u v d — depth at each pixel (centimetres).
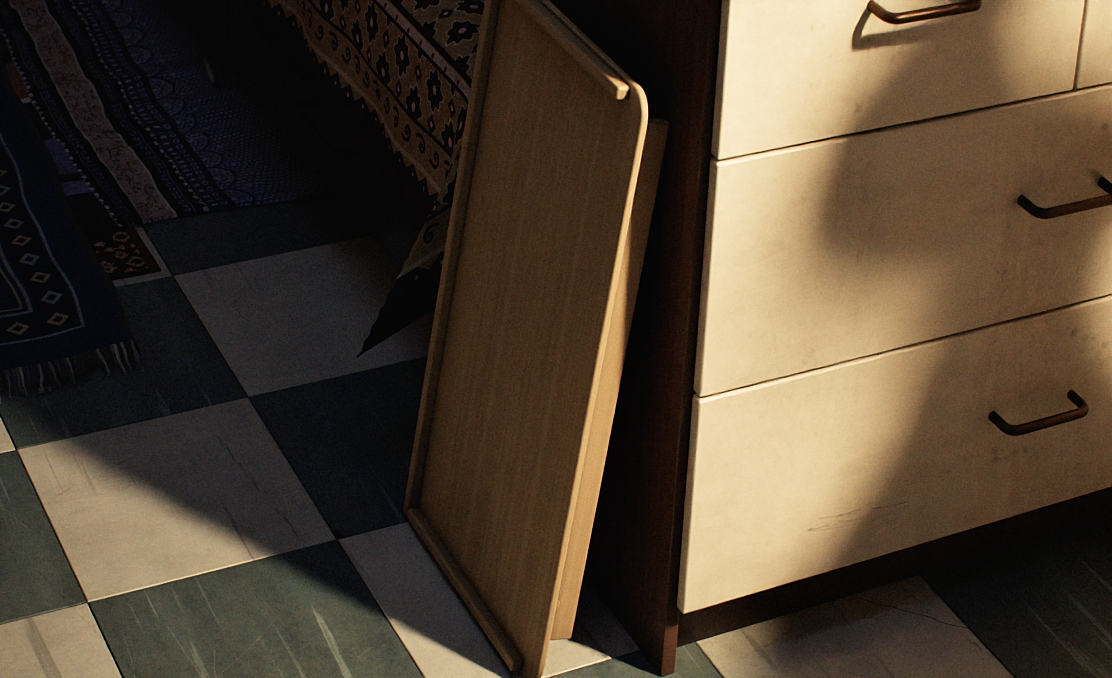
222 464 284.4
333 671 253.9
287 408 295.1
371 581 267.2
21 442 285.7
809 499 253.3
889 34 233.7
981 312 254.3
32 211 330.7
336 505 278.8
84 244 324.0
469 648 258.4
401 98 290.4
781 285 239.9
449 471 268.9
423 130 285.5
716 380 240.8
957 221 247.6
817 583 266.4
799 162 234.8
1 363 299.0
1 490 277.4
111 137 351.2
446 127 280.4
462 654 257.4
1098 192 255.5
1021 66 243.3
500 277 256.7
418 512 275.2
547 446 248.4
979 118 243.4
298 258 325.6
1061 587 272.9
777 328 241.9
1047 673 259.7
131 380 298.3
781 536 253.5
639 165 232.1
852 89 234.3
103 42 378.4
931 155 242.4
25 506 275.0
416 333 311.3
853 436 252.7
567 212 243.3
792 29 228.0
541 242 248.4
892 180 241.3
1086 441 270.1
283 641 257.5
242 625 259.4
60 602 260.7
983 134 244.5
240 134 354.2
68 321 308.2
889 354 250.6
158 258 323.6
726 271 235.9
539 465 250.1
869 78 234.7
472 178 262.0
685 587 250.1
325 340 308.6
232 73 370.8
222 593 263.8
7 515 273.4
